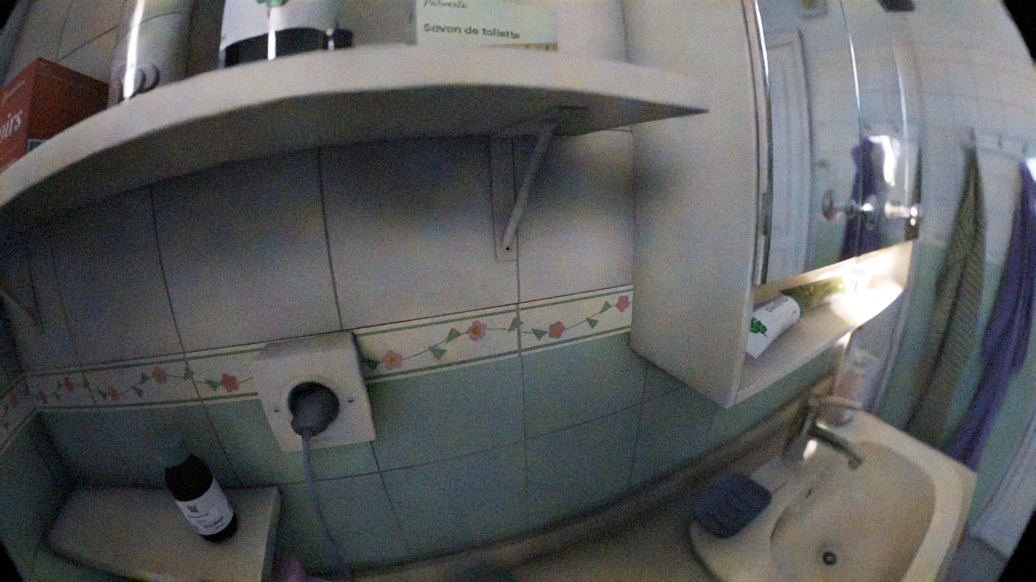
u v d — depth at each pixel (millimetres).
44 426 157
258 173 226
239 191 224
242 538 213
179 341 227
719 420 493
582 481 415
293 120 137
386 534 341
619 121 219
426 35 170
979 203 536
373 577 333
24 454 104
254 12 119
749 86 191
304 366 234
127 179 144
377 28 227
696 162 254
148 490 226
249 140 155
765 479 460
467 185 284
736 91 202
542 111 187
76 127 68
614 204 333
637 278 351
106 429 203
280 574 214
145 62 110
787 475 453
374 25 226
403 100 138
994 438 439
